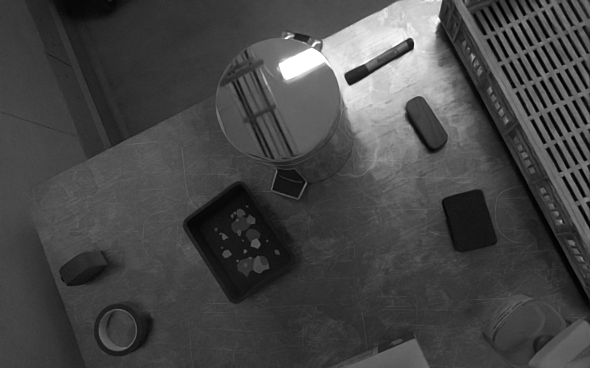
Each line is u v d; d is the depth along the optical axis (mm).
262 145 697
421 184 924
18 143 1295
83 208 1037
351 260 934
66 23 1913
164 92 1920
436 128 895
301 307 942
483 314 886
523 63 902
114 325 1003
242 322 959
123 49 1966
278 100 699
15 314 1026
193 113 1014
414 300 908
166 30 1942
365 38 967
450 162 919
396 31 958
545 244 879
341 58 971
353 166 949
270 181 974
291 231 958
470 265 897
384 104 949
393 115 944
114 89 1958
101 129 1792
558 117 883
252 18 1885
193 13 1929
